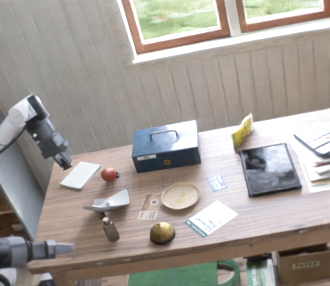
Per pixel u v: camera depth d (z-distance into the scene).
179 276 2.094
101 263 1.527
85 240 1.604
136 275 2.152
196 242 1.490
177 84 2.585
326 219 1.442
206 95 2.638
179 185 1.720
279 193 1.586
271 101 2.666
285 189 1.575
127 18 2.421
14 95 2.610
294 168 1.645
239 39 2.434
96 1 2.297
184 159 1.797
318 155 1.675
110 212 1.695
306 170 1.642
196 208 1.617
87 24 2.371
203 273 2.079
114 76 2.550
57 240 1.632
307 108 2.688
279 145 1.771
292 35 2.388
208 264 2.112
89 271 1.633
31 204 2.811
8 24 2.350
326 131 1.748
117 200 1.735
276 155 1.727
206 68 2.527
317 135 1.740
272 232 1.452
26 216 2.702
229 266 2.102
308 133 1.764
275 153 1.738
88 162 1.979
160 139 1.846
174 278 2.092
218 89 2.607
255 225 1.493
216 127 2.762
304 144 1.742
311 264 1.864
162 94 2.623
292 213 1.498
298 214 1.488
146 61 2.474
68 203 1.787
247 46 2.442
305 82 2.583
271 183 1.612
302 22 2.439
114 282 2.177
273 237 1.462
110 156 1.980
